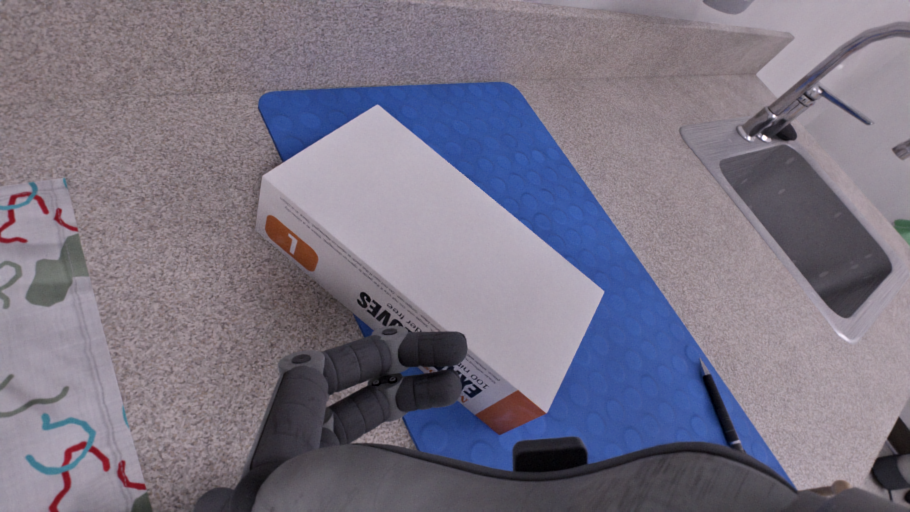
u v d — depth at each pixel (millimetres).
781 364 545
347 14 411
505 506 77
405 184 354
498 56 563
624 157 637
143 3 321
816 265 943
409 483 85
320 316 348
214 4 346
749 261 632
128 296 302
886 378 626
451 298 318
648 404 426
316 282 361
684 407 442
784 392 521
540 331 334
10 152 316
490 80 596
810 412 522
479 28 506
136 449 263
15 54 306
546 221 498
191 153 374
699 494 62
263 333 325
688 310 525
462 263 337
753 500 60
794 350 570
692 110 810
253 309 331
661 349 470
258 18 373
